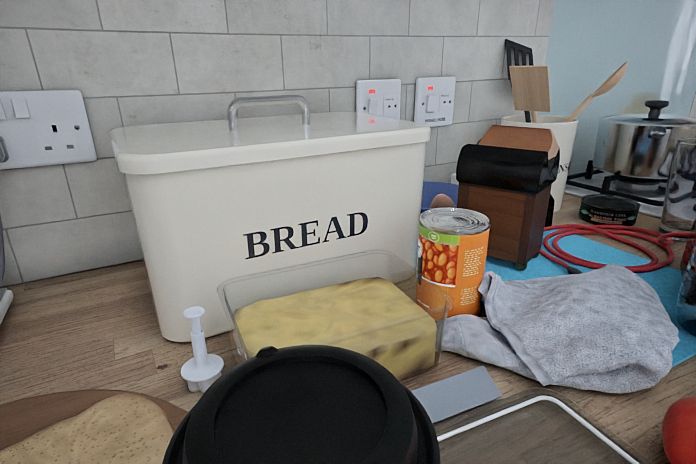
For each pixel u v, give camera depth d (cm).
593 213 73.5
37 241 56.7
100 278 58.5
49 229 56.9
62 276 59.2
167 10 55.4
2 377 40.5
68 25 51.3
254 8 60.0
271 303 42.1
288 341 37.2
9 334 46.9
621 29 96.9
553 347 38.3
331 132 47.0
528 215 54.2
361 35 68.6
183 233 40.1
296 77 65.8
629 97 106.1
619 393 36.5
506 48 82.0
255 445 12.3
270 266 45.6
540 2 83.6
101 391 35.3
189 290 42.3
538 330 39.8
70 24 51.4
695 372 39.7
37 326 48.1
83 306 51.8
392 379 14.4
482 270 45.9
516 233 55.9
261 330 38.5
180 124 54.5
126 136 46.0
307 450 12.1
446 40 76.3
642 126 79.8
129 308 51.2
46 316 50.0
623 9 95.1
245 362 15.3
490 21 79.5
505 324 41.7
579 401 36.5
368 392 14.1
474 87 82.6
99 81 54.4
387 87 72.6
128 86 55.9
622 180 89.2
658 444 32.5
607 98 102.3
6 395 38.3
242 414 13.3
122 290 55.3
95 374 40.5
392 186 49.7
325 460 11.8
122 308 51.2
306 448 12.1
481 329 42.3
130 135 46.6
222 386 14.1
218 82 60.8
